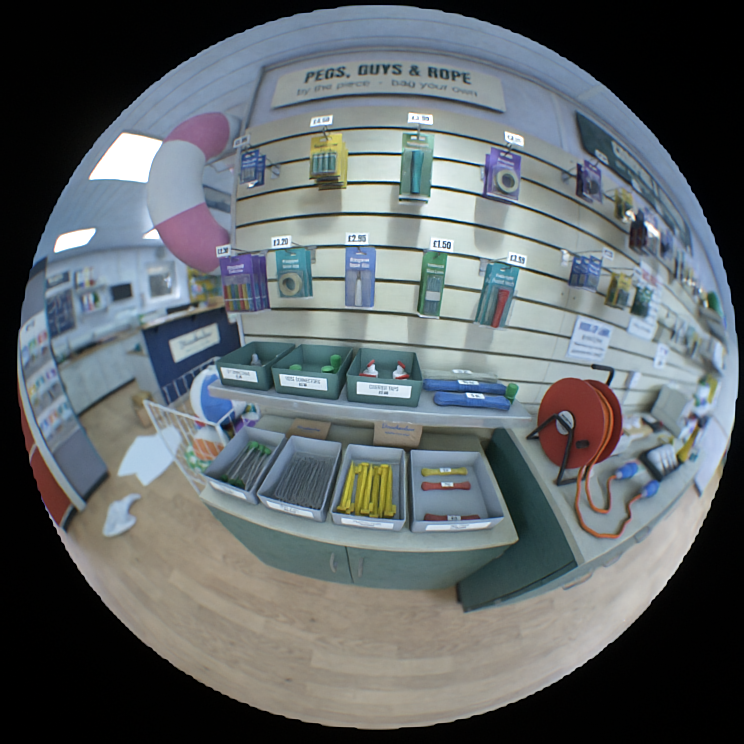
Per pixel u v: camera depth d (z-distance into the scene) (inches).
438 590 27.57
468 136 14.65
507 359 25.71
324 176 14.49
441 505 19.64
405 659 14.65
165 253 102.55
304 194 19.21
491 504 18.08
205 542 29.53
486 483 20.26
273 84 11.18
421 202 16.62
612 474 14.98
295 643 15.89
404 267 22.29
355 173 17.98
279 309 25.95
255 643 13.50
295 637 17.06
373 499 19.86
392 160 17.04
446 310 23.92
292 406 19.44
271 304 25.21
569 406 16.91
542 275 21.00
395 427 25.94
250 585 24.49
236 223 20.68
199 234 16.85
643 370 23.14
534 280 21.02
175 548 24.79
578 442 13.83
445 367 27.00
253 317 26.13
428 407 19.31
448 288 23.28
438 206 18.98
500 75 8.30
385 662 14.18
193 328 79.52
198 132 9.45
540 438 20.89
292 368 20.28
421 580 22.24
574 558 9.04
